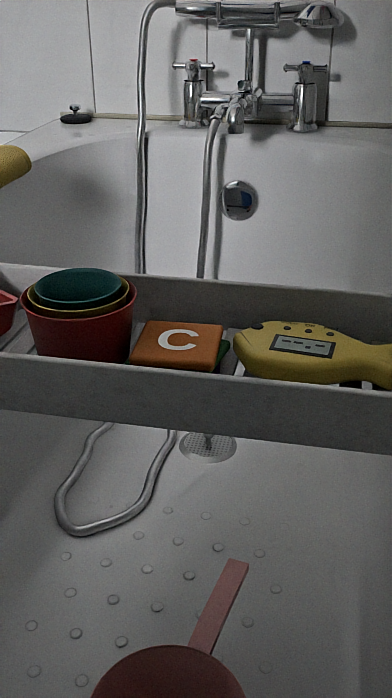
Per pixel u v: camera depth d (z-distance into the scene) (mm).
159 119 1196
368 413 408
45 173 991
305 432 424
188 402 431
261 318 553
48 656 723
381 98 1115
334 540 860
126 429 1070
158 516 906
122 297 482
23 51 1195
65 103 1224
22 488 933
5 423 929
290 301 541
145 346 486
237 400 423
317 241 1106
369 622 734
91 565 833
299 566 828
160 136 1106
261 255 1137
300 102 1077
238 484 960
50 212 1012
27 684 694
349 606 767
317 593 791
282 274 1137
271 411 421
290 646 730
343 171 1052
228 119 989
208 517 902
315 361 467
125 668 609
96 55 1173
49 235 1017
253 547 857
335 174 1060
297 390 411
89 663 716
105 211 1111
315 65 1063
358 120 1138
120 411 445
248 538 871
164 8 1116
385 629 696
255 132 1101
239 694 581
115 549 855
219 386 420
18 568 825
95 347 479
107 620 763
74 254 1079
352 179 1047
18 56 1201
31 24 1171
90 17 1146
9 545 854
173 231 1151
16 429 952
